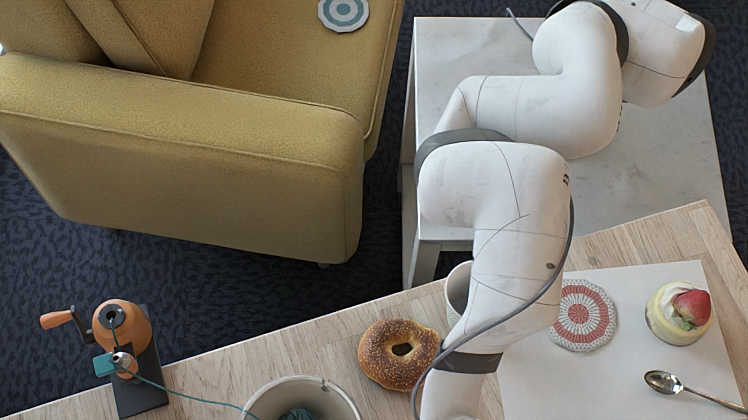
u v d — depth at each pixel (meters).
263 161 1.458
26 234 2.011
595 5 1.004
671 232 1.241
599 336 1.173
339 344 1.163
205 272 1.988
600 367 1.163
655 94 1.020
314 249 1.744
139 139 1.465
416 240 1.373
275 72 1.696
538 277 0.803
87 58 1.522
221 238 1.778
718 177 1.374
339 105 1.672
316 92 1.678
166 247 2.009
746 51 2.260
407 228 1.821
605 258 1.223
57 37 1.448
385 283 1.991
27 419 1.116
